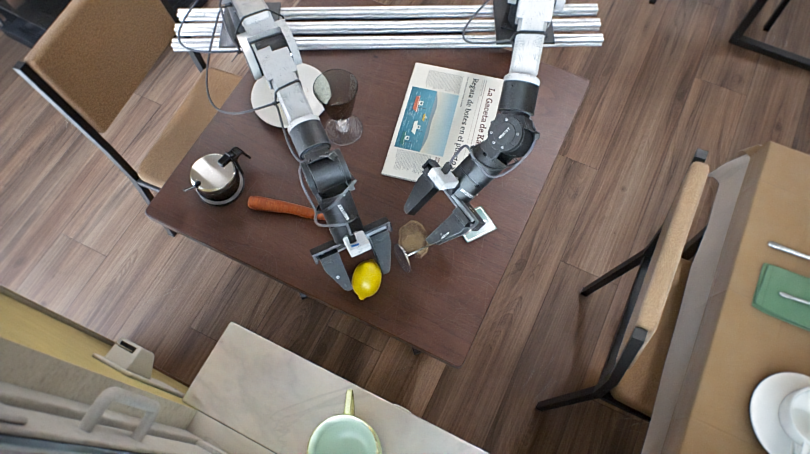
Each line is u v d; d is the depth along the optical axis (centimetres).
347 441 83.3
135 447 53.8
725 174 137.0
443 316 108.7
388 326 108.1
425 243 114.6
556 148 122.7
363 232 98.5
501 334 183.0
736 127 211.8
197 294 190.0
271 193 119.6
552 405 161.9
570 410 173.6
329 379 87.7
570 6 135.5
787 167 119.4
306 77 129.8
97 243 197.8
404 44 132.5
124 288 191.3
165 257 195.4
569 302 186.8
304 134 97.8
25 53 231.1
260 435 84.7
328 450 82.7
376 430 84.7
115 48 138.9
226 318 186.6
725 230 125.1
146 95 221.9
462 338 107.0
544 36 93.8
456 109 126.2
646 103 216.5
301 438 84.4
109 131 215.7
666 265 101.5
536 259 192.8
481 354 180.7
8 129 216.9
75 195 205.3
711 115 214.0
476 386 176.8
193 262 194.5
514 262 192.5
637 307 109.9
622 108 215.8
